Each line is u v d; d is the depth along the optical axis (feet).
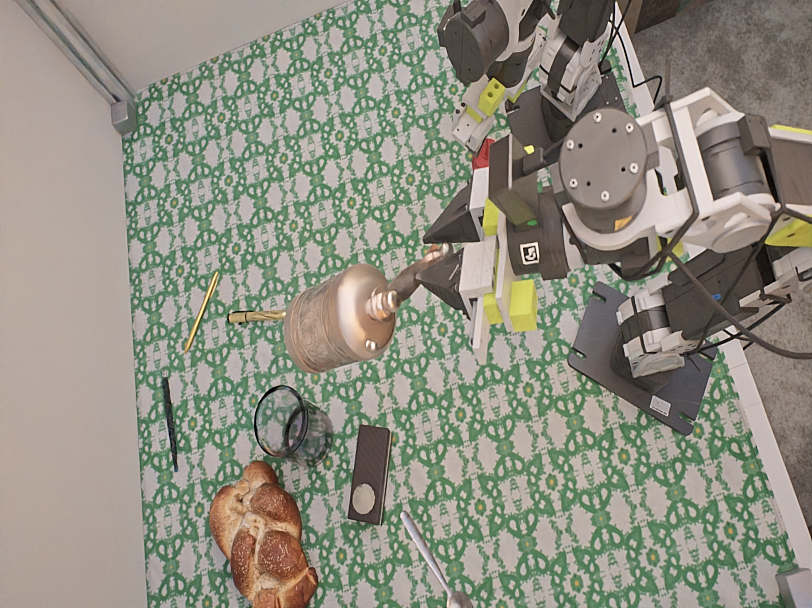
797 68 6.161
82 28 3.611
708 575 2.786
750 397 2.961
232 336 3.528
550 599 2.875
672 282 2.449
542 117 3.509
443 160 3.587
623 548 2.877
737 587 2.753
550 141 3.460
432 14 3.875
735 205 1.337
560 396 3.112
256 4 3.838
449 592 2.953
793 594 2.607
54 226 3.130
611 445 3.007
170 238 3.779
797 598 2.601
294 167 3.756
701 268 2.310
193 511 3.295
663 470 2.935
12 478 2.490
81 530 2.829
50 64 3.417
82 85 3.707
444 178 3.555
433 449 3.156
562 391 3.117
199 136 3.945
